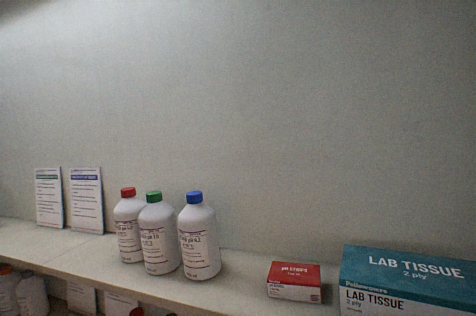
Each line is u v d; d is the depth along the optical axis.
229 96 0.571
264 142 0.555
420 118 0.434
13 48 0.870
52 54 0.793
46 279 1.025
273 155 0.551
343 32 0.461
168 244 0.548
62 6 0.742
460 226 0.436
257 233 0.598
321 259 0.545
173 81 0.626
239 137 0.577
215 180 0.622
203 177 0.635
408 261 0.404
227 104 0.577
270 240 0.587
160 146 0.675
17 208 1.029
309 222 0.543
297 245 0.562
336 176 0.505
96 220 0.794
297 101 0.513
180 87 0.620
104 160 0.773
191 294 0.478
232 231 0.625
